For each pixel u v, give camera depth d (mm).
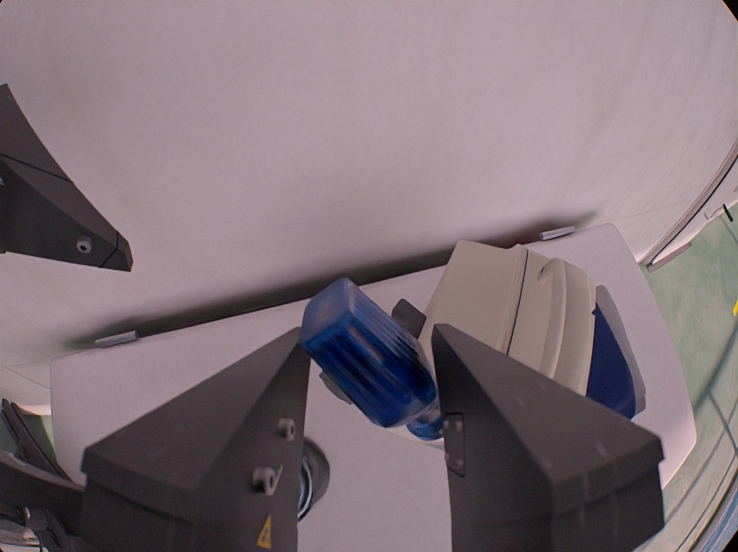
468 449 68
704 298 1065
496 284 190
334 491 263
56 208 61
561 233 425
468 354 83
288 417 82
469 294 191
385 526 244
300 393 99
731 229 1502
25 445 179
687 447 236
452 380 88
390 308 364
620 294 380
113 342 319
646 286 389
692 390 805
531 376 64
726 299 1063
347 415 304
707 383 804
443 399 99
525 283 174
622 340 311
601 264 407
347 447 287
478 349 86
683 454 232
